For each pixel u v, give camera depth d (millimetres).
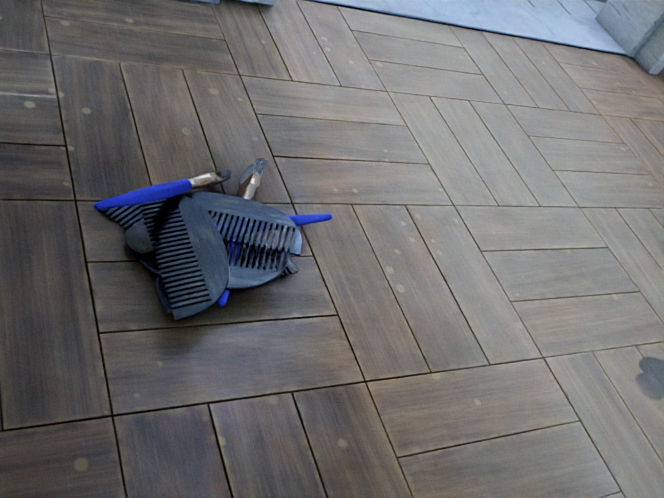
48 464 447
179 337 547
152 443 482
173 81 762
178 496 464
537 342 700
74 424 471
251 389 540
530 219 843
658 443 668
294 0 992
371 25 1029
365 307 643
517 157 931
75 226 581
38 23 741
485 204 829
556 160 966
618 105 1174
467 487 554
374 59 964
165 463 476
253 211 613
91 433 471
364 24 1023
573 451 621
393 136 853
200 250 567
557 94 1113
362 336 618
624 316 784
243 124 757
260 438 515
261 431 519
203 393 522
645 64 1328
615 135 1092
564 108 1088
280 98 817
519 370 664
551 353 697
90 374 499
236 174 699
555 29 1288
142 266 579
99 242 579
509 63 1122
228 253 593
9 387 470
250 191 655
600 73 1239
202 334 557
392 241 720
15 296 517
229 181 688
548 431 626
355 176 771
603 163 1013
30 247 551
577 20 1366
